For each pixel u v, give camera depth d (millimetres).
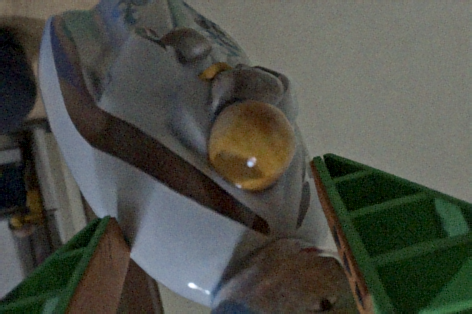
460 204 80
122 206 122
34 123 1257
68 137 139
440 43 394
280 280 100
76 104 137
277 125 115
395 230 88
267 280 101
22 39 788
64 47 150
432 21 397
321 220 131
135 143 123
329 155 114
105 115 129
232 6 703
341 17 496
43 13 720
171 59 134
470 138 385
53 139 3438
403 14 423
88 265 101
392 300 75
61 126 143
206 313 1076
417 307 76
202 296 119
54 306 93
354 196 102
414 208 86
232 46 162
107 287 105
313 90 562
